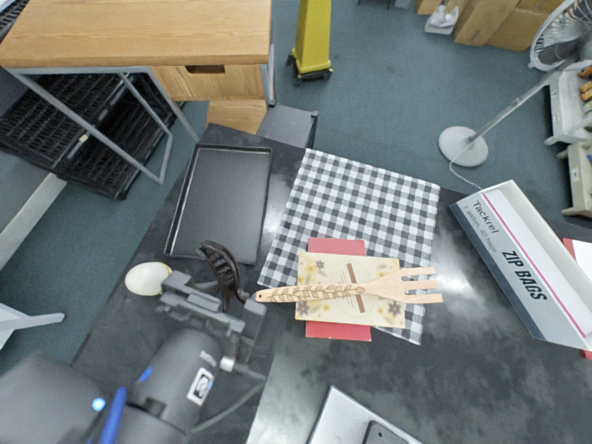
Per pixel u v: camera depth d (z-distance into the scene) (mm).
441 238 409
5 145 1177
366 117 1848
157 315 372
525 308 348
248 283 388
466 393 328
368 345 352
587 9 947
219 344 182
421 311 367
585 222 1505
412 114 1851
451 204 432
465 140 1655
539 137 1749
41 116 1243
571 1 933
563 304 318
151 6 810
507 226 359
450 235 411
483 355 345
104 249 1500
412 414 321
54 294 1405
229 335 170
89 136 1247
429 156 1707
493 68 2016
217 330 176
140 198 1627
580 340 290
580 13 966
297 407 326
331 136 1788
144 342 358
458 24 2142
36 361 116
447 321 362
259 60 734
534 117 1818
